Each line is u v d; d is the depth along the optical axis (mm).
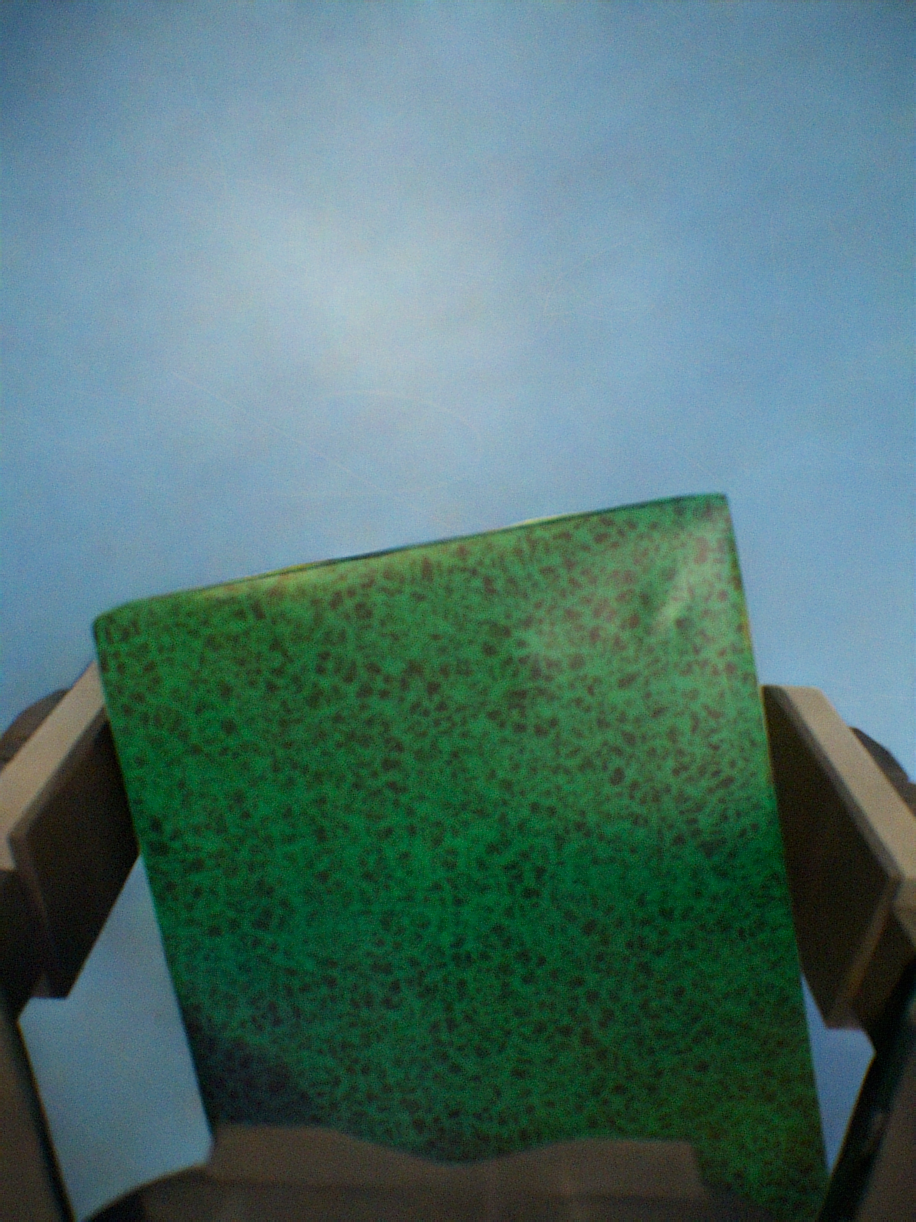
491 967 88
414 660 84
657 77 187
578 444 182
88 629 185
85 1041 179
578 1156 51
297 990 87
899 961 74
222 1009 87
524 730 85
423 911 87
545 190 186
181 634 84
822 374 180
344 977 87
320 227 188
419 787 86
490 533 84
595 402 183
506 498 182
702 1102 90
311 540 184
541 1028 88
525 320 185
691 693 86
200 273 189
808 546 178
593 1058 89
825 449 179
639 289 184
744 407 181
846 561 177
